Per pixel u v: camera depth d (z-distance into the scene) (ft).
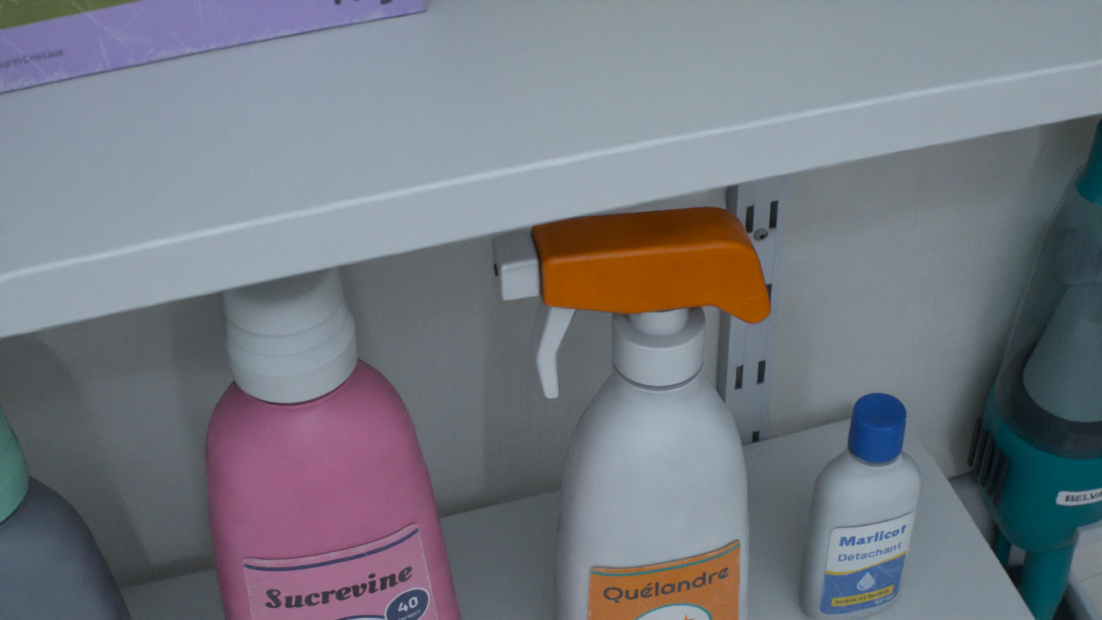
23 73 1.386
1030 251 2.770
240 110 1.359
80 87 1.398
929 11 1.459
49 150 1.325
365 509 1.904
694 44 1.419
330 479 1.858
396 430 1.891
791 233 2.572
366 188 1.269
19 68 1.382
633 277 1.847
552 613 2.516
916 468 2.315
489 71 1.392
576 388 2.650
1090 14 1.457
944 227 2.667
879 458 2.242
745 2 1.473
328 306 1.749
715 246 1.846
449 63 1.404
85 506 2.498
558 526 2.182
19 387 2.311
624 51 1.412
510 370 2.581
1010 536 2.915
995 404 2.829
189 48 1.421
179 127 1.343
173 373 2.382
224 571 1.972
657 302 1.879
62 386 2.334
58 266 1.212
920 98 1.360
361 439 1.854
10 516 1.805
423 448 2.634
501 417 2.641
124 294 1.247
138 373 2.362
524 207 1.311
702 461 2.027
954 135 1.399
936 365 2.885
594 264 1.822
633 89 1.366
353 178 1.280
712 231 1.860
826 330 2.739
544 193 1.308
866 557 2.369
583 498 2.063
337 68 1.404
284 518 1.879
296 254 1.273
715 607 2.210
